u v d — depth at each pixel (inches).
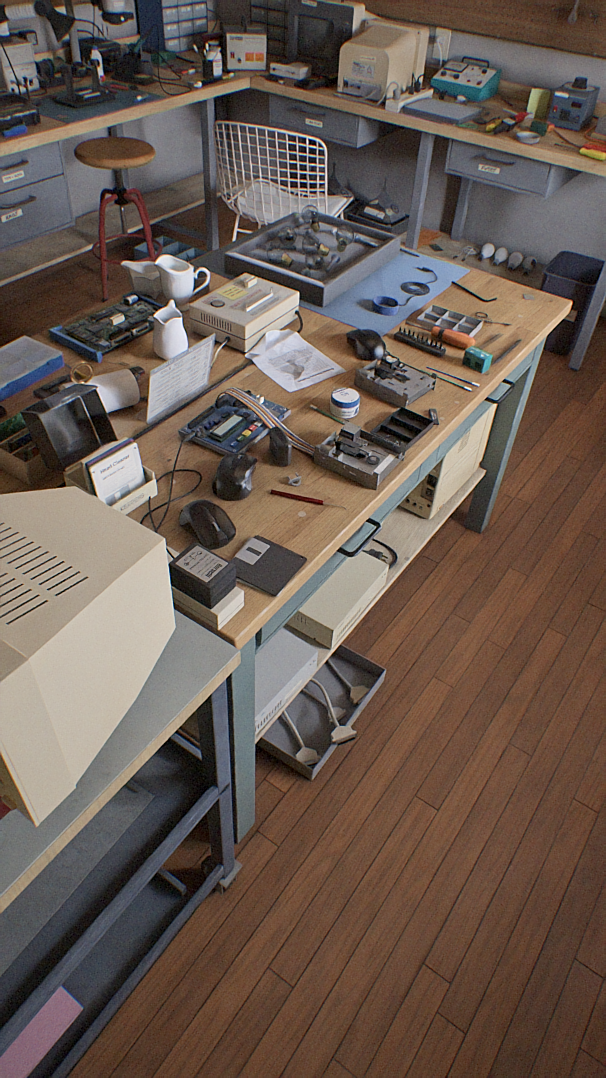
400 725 70.11
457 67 120.82
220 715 39.79
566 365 120.56
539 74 118.49
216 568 38.53
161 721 33.62
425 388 57.18
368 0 126.21
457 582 84.01
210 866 55.67
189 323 63.40
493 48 120.22
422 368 60.18
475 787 65.94
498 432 80.09
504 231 136.04
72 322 62.41
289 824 62.56
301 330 63.32
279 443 48.78
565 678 75.14
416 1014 52.99
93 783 31.29
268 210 113.43
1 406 52.10
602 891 59.98
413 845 61.85
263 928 56.56
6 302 125.38
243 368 58.34
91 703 28.83
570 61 115.04
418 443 52.72
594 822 64.30
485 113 113.37
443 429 54.15
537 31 114.44
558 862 61.49
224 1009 52.56
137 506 46.19
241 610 40.63
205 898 57.89
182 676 35.44
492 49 120.39
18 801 27.73
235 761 51.32
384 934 56.72
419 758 67.72
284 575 42.37
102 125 103.07
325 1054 50.96
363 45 111.72
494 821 63.76
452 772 66.88
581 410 111.27
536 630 79.52
